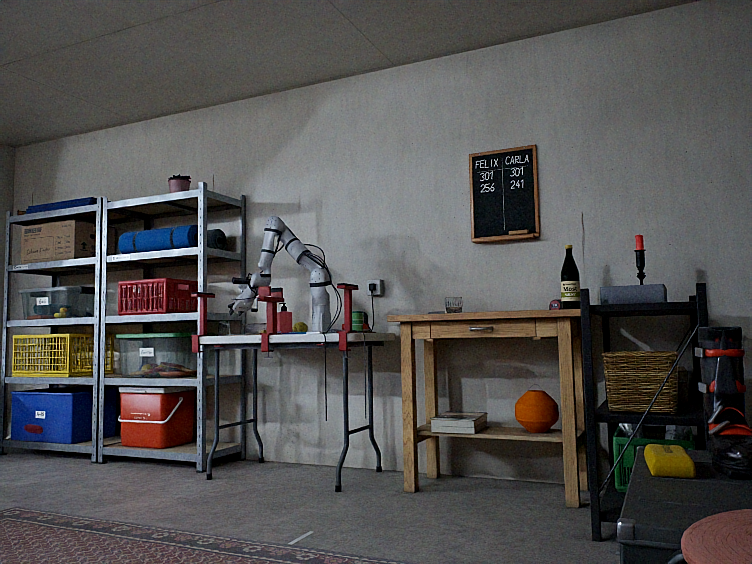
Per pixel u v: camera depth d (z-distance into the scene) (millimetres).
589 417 2267
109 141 4583
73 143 4741
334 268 3723
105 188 4567
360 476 3342
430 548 2186
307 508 2731
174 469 3625
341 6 2973
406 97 3603
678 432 2704
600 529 2229
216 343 3344
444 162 3477
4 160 4932
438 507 2707
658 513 1059
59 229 4186
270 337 3200
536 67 3298
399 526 2446
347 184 3726
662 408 2242
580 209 3154
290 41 3311
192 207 4123
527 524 2443
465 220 3403
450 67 3502
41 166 4873
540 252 3222
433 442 3272
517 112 3324
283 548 2196
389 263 3575
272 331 3240
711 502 1115
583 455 2959
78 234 4151
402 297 3527
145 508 2788
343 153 3752
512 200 3293
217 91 3956
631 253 3039
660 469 1309
